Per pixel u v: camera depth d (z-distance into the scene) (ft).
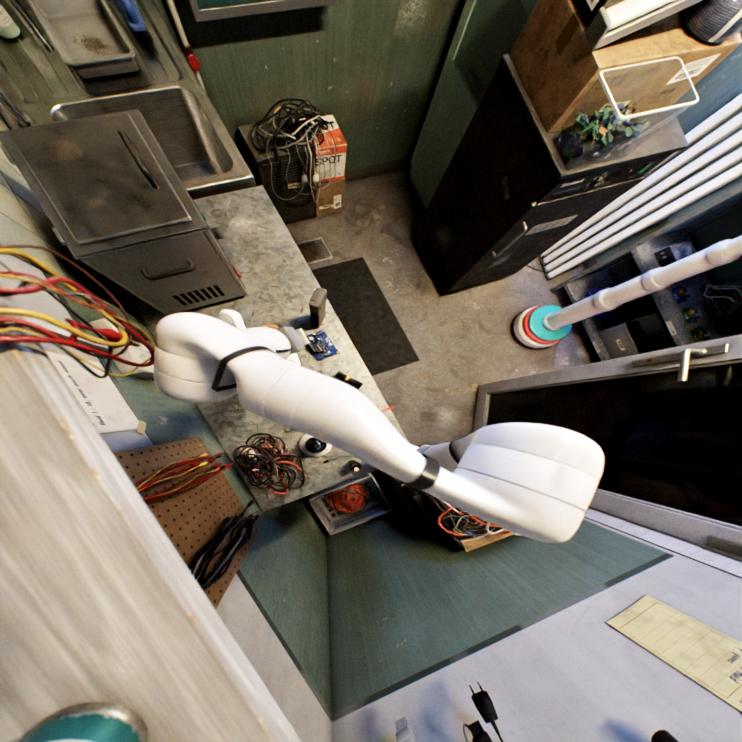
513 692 1.724
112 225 1.619
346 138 4.751
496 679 1.823
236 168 2.675
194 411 2.577
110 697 0.483
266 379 0.632
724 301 4.506
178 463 1.798
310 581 2.945
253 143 3.971
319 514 4.523
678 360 2.621
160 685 0.494
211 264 2.085
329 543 4.491
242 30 3.107
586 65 2.387
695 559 2.182
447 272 5.294
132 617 0.488
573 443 0.553
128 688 0.487
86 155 1.601
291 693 1.665
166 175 1.690
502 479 0.572
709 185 3.928
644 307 5.849
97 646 0.481
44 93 2.470
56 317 1.560
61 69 2.489
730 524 2.167
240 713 0.513
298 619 2.242
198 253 1.928
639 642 1.761
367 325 5.702
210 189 2.685
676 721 1.386
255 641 1.621
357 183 5.689
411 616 2.541
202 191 2.678
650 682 1.562
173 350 0.641
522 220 3.597
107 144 1.616
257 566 2.101
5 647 0.462
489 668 1.902
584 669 1.721
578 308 4.911
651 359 2.816
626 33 2.257
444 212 4.585
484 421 5.632
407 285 5.832
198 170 3.310
